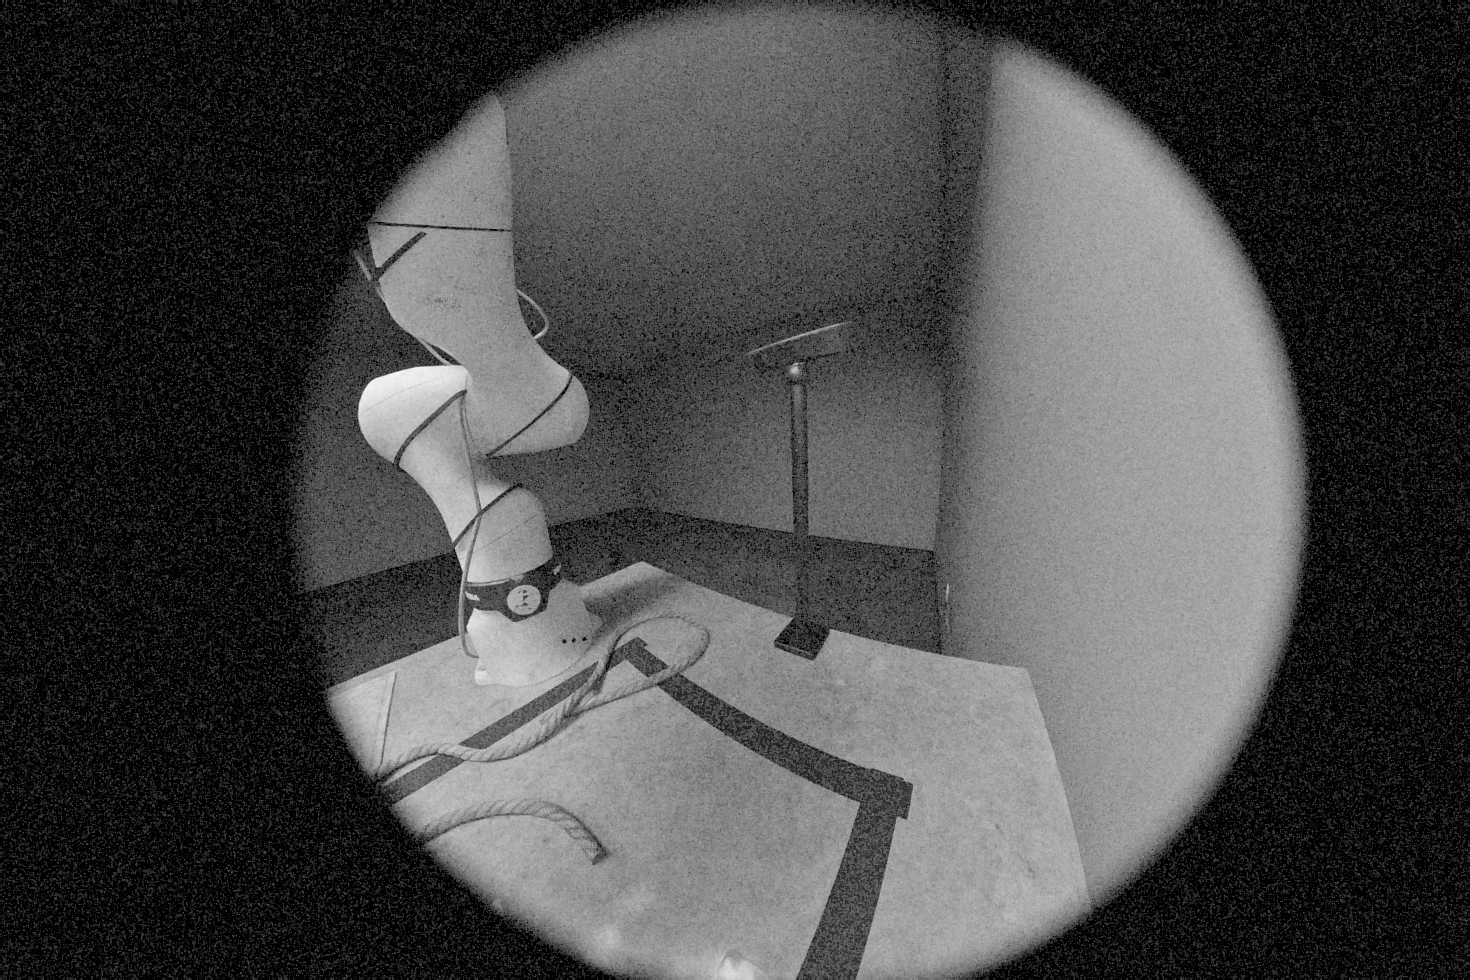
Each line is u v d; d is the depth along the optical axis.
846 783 0.152
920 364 2.065
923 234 1.196
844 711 0.223
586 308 1.761
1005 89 0.168
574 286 1.432
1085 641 0.202
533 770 0.125
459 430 0.162
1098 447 0.219
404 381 0.118
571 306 1.669
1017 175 0.258
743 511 3.285
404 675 0.148
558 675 0.232
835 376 2.434
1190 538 0.100
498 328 0.145
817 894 0.080
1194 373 0.090
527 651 0.213
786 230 1.245
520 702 0.183
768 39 0.284
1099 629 0.185
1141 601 0.139
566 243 1.015
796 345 0.243
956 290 1.071
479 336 0.133
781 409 2.769
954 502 1.346
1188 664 0.081
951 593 1.121
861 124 0.582
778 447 2.878
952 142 0.540
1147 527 0.144
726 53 0.316
